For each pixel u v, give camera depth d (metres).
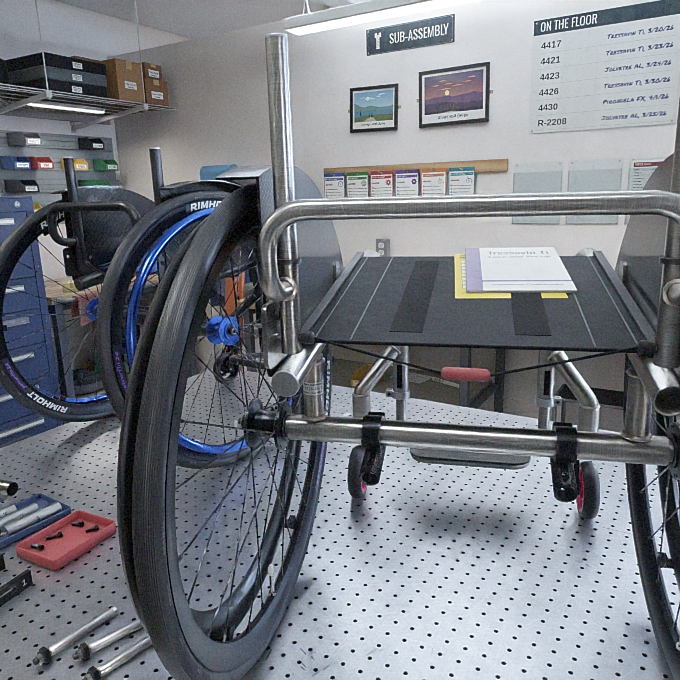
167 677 0.739
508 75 2.888
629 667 0.735
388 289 0.831
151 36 4.555
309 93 3.469
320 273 0.822
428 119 3.130
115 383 1.071
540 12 2.758
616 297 0.745
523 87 2.865
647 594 0.802
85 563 0.976
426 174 3.181
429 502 1.136
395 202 0.511
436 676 0.729
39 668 0.759
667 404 0.572
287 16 4.489
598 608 0.839
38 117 3.838
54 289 3.573
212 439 1.458
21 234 1.342
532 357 3.122
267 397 1.749
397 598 0.871
